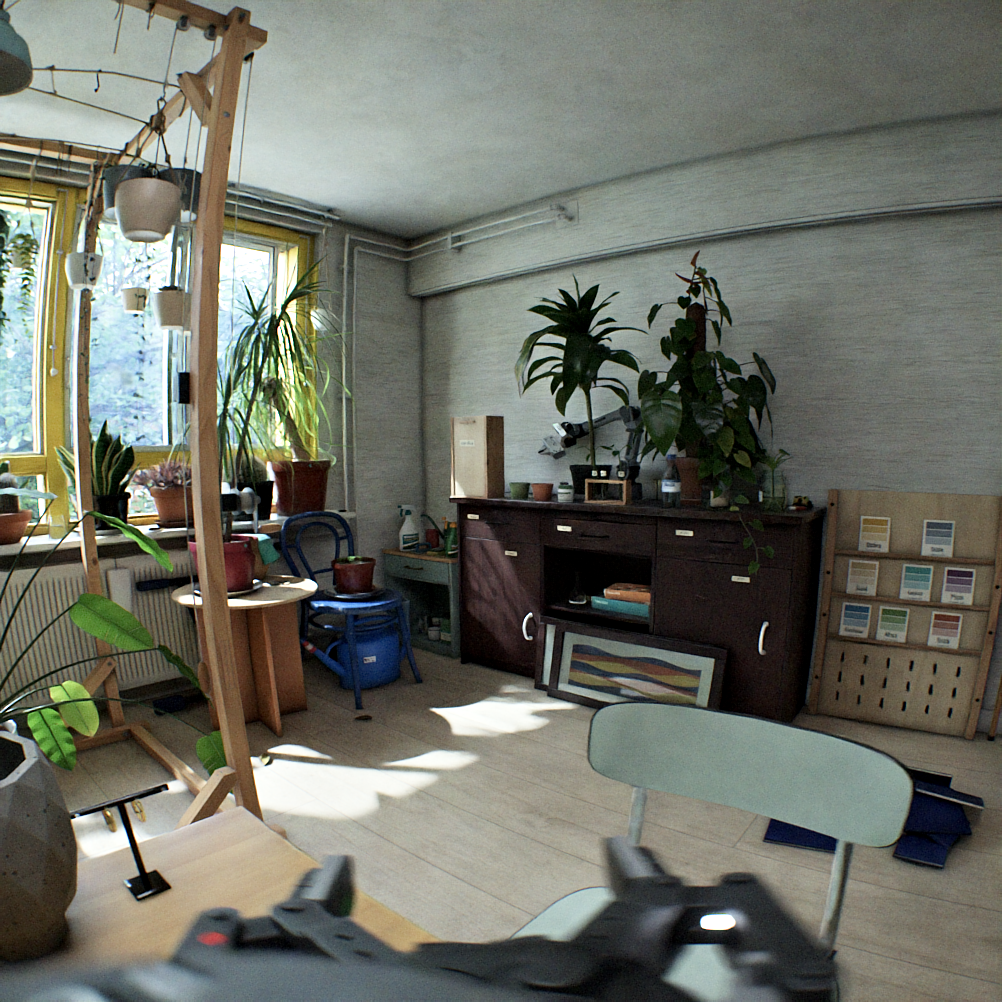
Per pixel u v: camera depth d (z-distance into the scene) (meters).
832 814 0.571
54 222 1.956
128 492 2.205
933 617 1.893
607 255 2.585
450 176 2.434
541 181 2.499
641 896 0.136
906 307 1.928
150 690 2.335
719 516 2.047
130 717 2.133
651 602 2.279
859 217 1.921
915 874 1.166
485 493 2.674
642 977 0.101
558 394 2.643
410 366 3.369
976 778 1.548
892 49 1.307
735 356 2.359
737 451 2.132
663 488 2.193
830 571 2.106
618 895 0.163
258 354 2.159
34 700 1.872
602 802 1.662
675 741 0.697
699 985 0.549
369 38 1.411
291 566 2.492
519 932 0.659
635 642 2.283
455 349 3.277
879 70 1.425
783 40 1.355
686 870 1.312
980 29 1.124
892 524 1.971
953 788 1.447
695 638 2.177
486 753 1.994
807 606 2.096
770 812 0.624
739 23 1.303
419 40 1.437
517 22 1.361
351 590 2.512
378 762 1.916
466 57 1.536
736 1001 0.094
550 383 2.923
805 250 2.124
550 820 1.574
